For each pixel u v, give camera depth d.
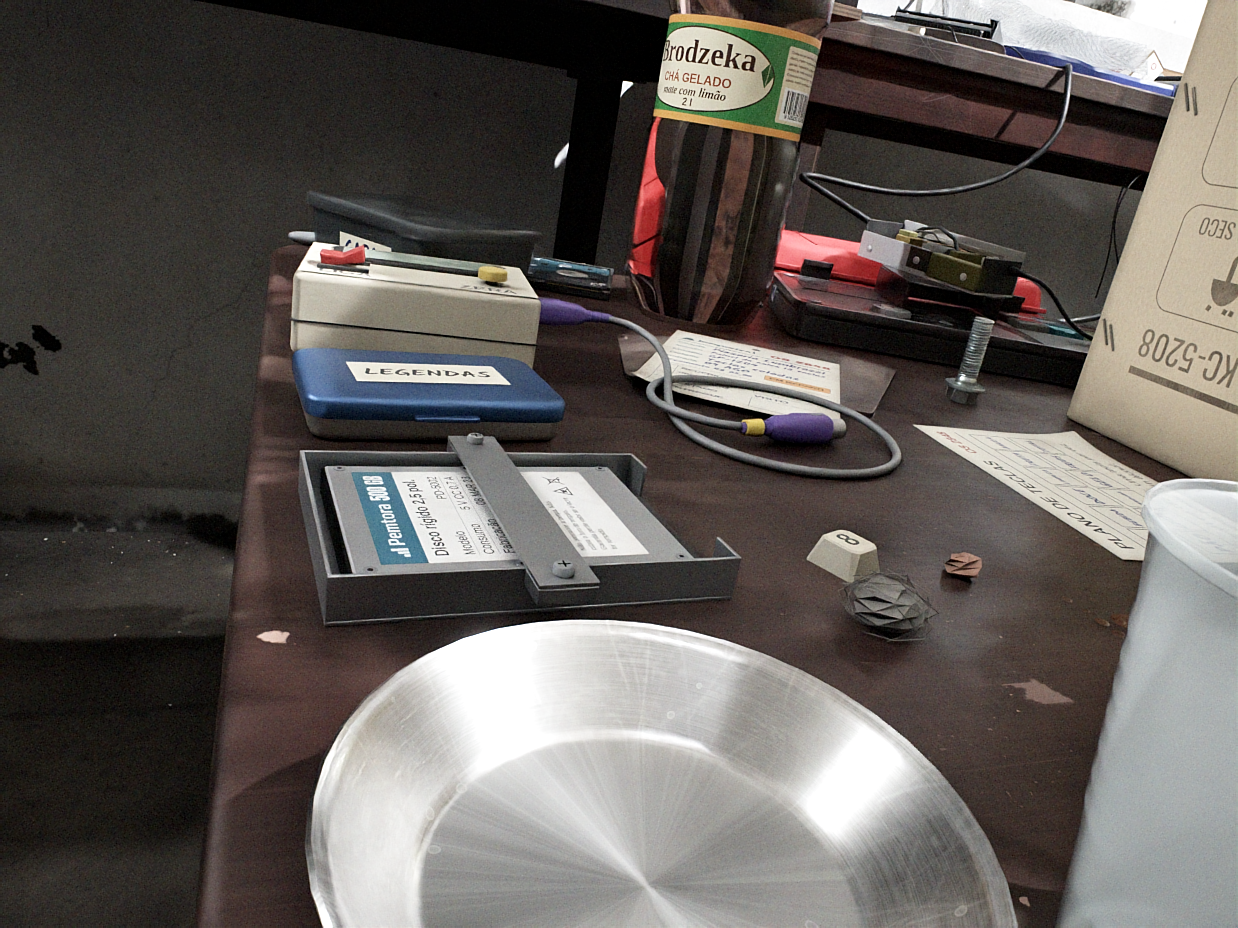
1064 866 0.175
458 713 0.154
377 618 0.215
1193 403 0.460
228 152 1.163
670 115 0.572
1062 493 0.400
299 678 0.191
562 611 0.235
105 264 1.167
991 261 0.652
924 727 0.212
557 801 0.150
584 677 0.170
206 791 0.871
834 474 0.366
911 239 0.724
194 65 1.114
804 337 0.633
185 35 1.099
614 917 0.129
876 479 0.377
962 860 0.133
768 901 0.137
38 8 1.041
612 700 0.170
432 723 0.149
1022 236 1.688
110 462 1.263
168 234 1.177
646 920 0.130
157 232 1.172
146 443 1.269
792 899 0.138
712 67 0.547
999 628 0.267
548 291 0.650
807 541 0.304
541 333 0.524
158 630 1.099
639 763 0.162
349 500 0.252
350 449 0.313
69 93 1.083
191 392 1.262
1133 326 0.499
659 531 0.267
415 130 1.226
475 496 0.268
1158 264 0.485
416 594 0.216
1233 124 0.446
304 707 0.182
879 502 0.351
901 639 0.251
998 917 0.121
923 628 0.259
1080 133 1.062
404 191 1.252
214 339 1.245
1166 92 1.176
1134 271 0.500
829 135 1.486
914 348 0.631
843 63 0.953
